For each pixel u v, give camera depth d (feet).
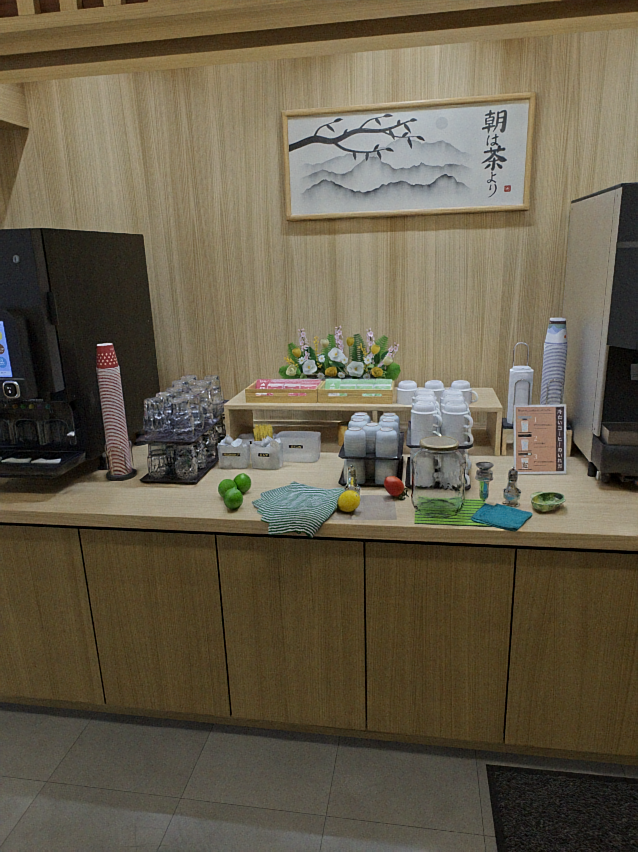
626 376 6.218
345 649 6.178
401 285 8.284
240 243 8.484
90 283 6.896
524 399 7.304
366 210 8.042
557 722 6.009
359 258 8.276
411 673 6.128
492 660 5.935
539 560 5.565
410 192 7.891
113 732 6.938
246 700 6.566
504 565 5.636
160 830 5.723
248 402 7.858
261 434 7.416
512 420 7.395
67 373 6.476
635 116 7.288
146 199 8.528
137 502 6.348
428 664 6.066
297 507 5.814
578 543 5.357
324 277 8.424
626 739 5.935
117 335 7.525
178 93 8.066
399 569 5.825
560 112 7.404
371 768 6.336
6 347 5.952
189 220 8.511
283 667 6.366
